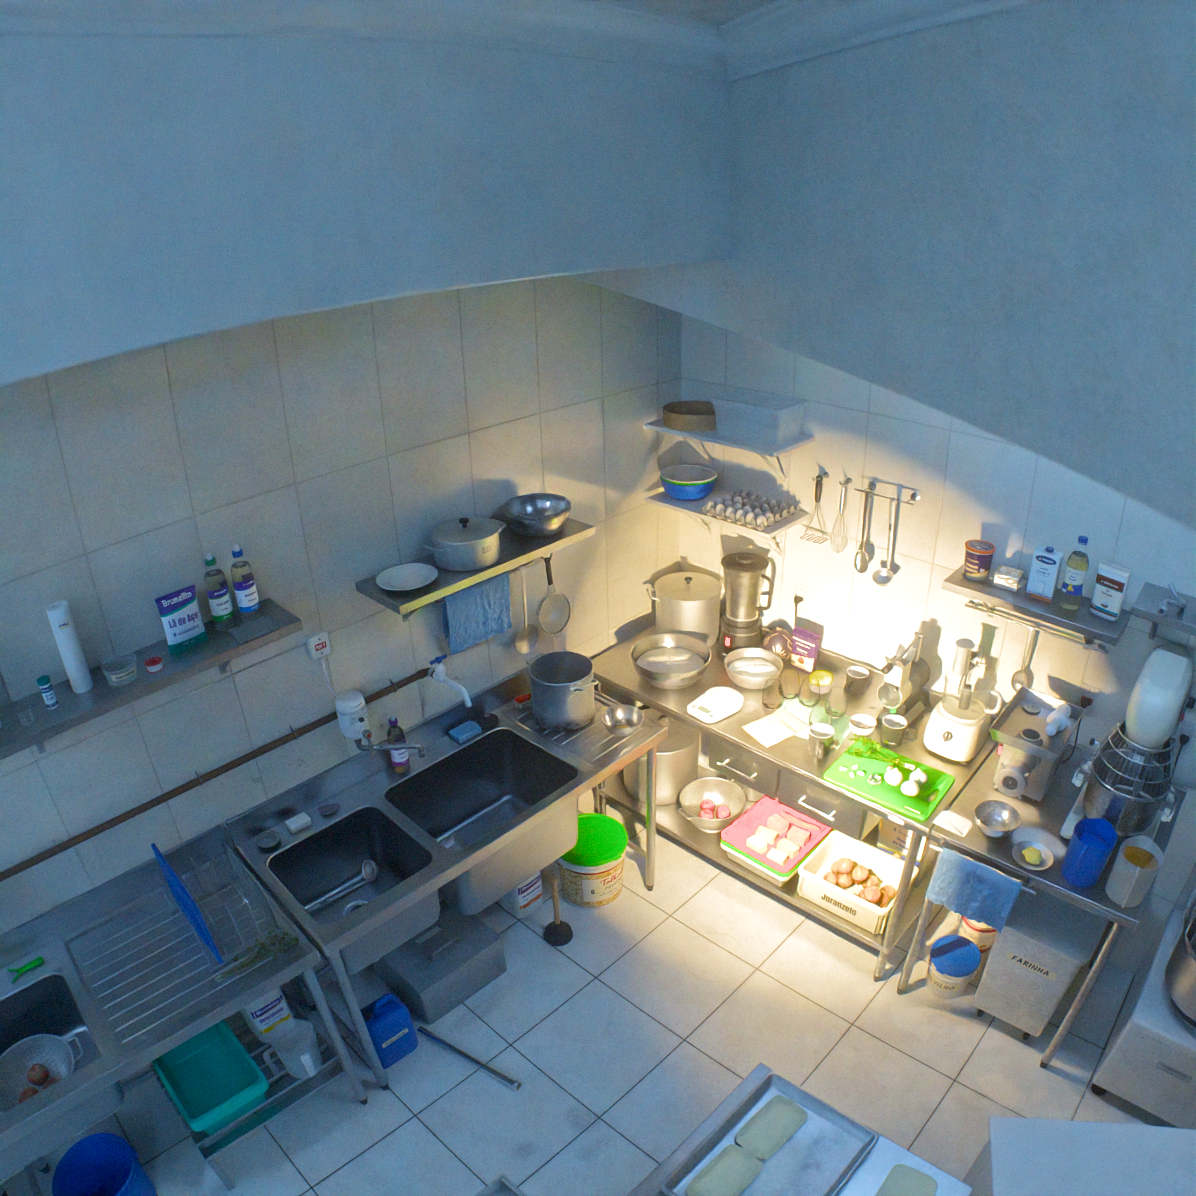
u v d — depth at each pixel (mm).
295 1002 2927
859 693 3255
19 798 1948
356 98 916
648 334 3283
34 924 2033
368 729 2674
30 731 1762
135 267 799
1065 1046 2596
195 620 2113
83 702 1884
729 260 1552
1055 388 800
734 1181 1521
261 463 2263
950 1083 2536
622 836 3411
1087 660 2660
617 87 1210
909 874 2709
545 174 1173
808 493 3276
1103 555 2504
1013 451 2618
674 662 3387
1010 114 758
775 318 1412
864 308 1135
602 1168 2348
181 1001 1961
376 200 992
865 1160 1557
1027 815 2561
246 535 2295
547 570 3203
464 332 2640
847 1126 1630
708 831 3534
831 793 2795
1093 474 768
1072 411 782
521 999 3002
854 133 1056
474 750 3092
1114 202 658
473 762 3104
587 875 3307
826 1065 2671
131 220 776
